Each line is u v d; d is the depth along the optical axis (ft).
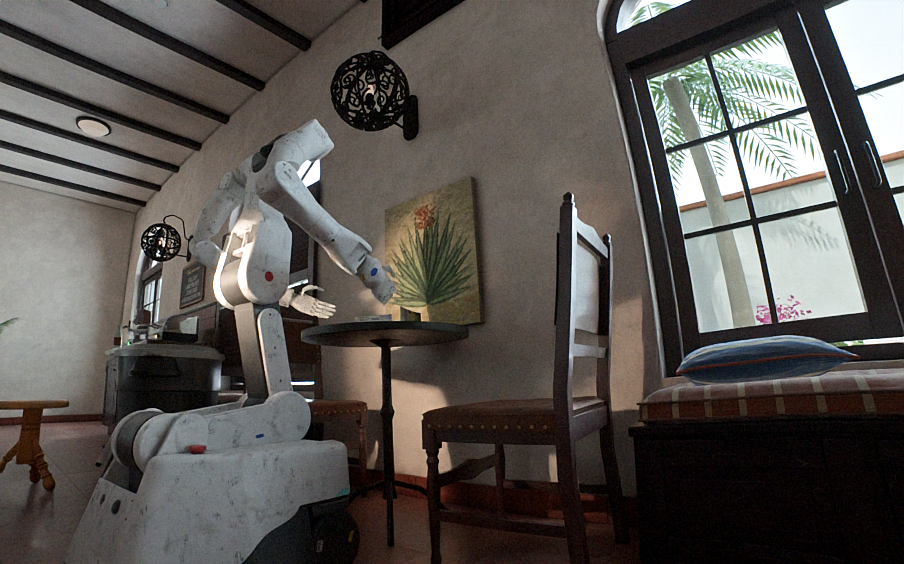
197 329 11.454
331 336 4.967
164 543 2.539
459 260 6.360
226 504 2.856
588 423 3.623
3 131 13.345
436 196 6.858
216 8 9.517
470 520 3.485
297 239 9.436
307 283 8.797
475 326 6.142
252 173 4.570
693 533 2.778
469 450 5.863
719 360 2.997
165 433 2.972
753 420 2.731
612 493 4.009
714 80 4.851
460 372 6.180
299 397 4.102
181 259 14.719
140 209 20.578
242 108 13.291
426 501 6.025
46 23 9.365
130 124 13.392
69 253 18.289
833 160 3.921
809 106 4.117
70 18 9.290
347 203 8.557
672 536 2.846
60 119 12.997
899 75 3.689
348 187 8.626
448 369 6.326
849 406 2.348
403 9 8.187
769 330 4.121
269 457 3.216
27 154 14.494
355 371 7.627
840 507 2.269
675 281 4.867
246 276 3.849
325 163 9.341
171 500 2.675
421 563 3.783
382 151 8.116
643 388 4.536
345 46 9.741
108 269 19.580
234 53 11.089
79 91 11.796
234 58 11.280
